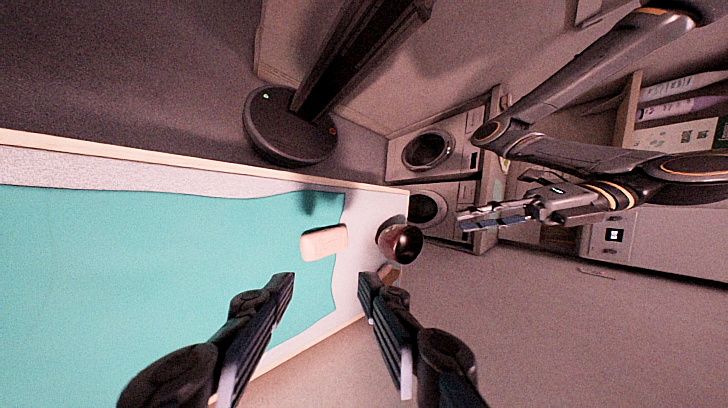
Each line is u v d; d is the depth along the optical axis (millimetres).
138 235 152
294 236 249
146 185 153
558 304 478
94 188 136
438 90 953
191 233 175
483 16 576
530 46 673
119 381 153
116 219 143
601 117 956
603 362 298
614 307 476
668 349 334
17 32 499
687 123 702
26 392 123
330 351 295
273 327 69
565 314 433
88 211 133
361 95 1028
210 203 183
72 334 135
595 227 804
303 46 719
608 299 519
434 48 701
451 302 464
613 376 273
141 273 155
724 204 706
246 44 856
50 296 126
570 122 1046
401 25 374
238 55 839
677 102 722
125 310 151
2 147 112
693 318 441
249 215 207
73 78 563
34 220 120
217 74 795
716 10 194
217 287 193
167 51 689
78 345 137
